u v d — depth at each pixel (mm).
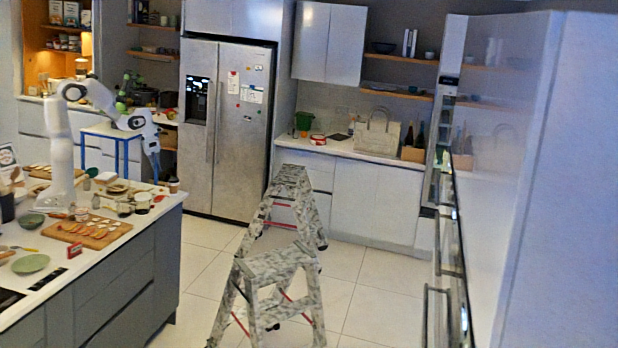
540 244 762
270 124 4085
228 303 2486
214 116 4112
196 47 4036
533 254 768
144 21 4855
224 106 4066
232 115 4061
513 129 863
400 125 4086
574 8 2556
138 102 4796
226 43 3961
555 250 758
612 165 713
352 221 4085
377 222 4025
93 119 4623
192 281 3399
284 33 3986
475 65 1719
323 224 4164
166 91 4899
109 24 4521
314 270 2488
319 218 3939
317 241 3981
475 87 1614
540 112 728
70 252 2005
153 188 2706
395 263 3908
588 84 702
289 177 3655
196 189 4293
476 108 1498
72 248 2011
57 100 2365
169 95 4743
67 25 4911
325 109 4591
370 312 3239
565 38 699
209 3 4053
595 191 726
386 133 3927
